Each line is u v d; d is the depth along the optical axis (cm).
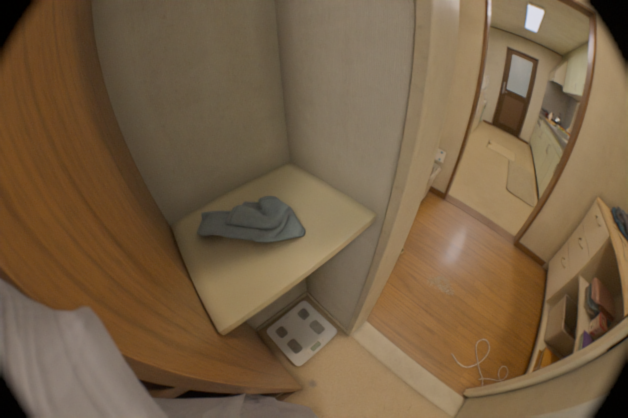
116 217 13.6
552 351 51.0
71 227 6.2
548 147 152.2
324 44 30.5
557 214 84.6
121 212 15.4
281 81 44.9
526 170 213.8
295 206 46.0
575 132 53.5
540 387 22.8
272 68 41.5
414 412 63.5
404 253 135.4
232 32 30.8
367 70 28.0
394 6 18.1
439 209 164.2
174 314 15.8
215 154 44.2
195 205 46.8
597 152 40.7
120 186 17.9
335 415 68.6
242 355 30.5
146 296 12.3
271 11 32.3
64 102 6.8
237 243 39.1
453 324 94.5
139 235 18.2
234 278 33.5
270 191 50.3
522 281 102.0
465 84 108.6
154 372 7.6
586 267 46.3
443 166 159.4
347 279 69.4
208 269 34.8
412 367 81.6
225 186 50.3
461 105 120.2
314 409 71.5
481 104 274.0
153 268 17.6
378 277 57.2
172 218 43.8
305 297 117.7
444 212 161.3
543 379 23.8
